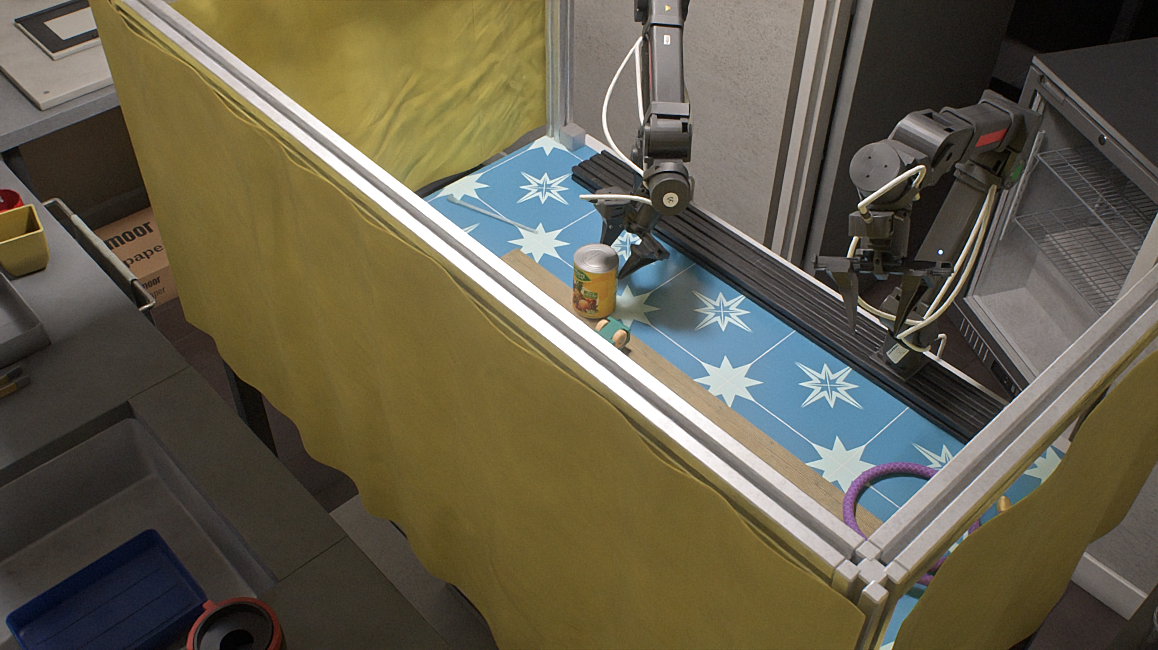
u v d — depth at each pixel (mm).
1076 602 2550
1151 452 1444
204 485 1610
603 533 1079
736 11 2545
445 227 1106
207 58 1321
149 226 3239
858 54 2485
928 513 881
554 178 2157
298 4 1710
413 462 1355
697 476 921
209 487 1608
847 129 2625
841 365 1814
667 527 949
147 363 1780
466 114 2085
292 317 1432
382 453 1462
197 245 1590
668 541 961
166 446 1662
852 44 2483
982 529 867
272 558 1525
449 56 1982
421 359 1199
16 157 2468
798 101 2534
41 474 1681
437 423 1263
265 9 1665
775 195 2764
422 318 1148
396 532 2362
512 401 1050
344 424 1483
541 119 2273
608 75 3001
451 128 2084
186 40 1349
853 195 2855
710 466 898
